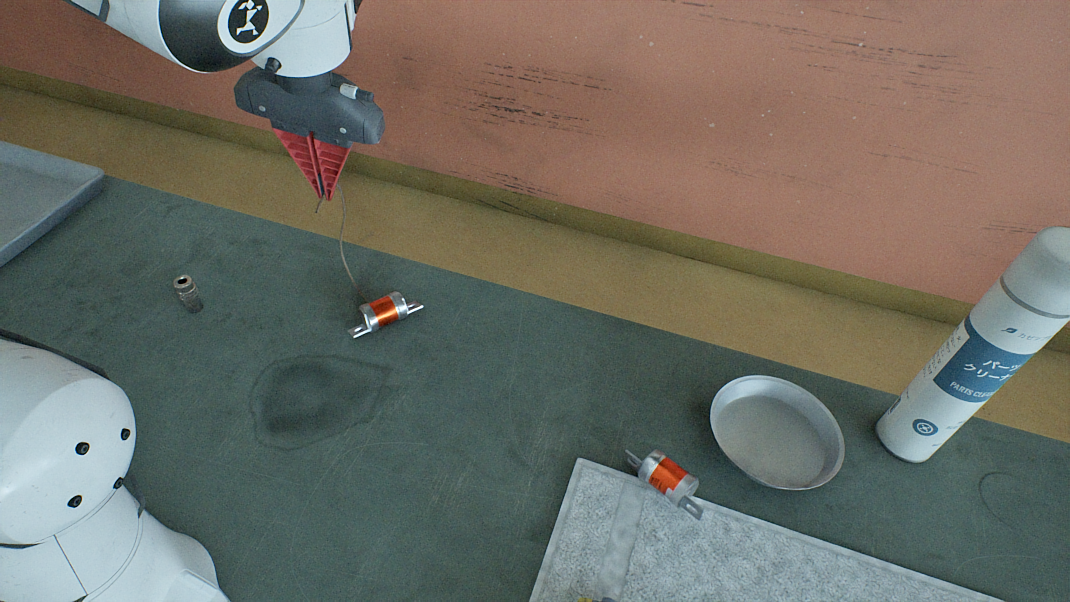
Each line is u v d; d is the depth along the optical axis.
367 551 0.661
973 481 0.742
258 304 0.890
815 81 1.639
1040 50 1.432
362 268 0.946
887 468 0.750
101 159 2.434
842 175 1.788
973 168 1.656
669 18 1.653
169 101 2.500
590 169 2.057
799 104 1.693
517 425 0.771
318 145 0.636
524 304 0.908
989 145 1.605
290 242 0.979
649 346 0.863
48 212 0.954
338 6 0.490
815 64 1.611
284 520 0.681
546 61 1.850
